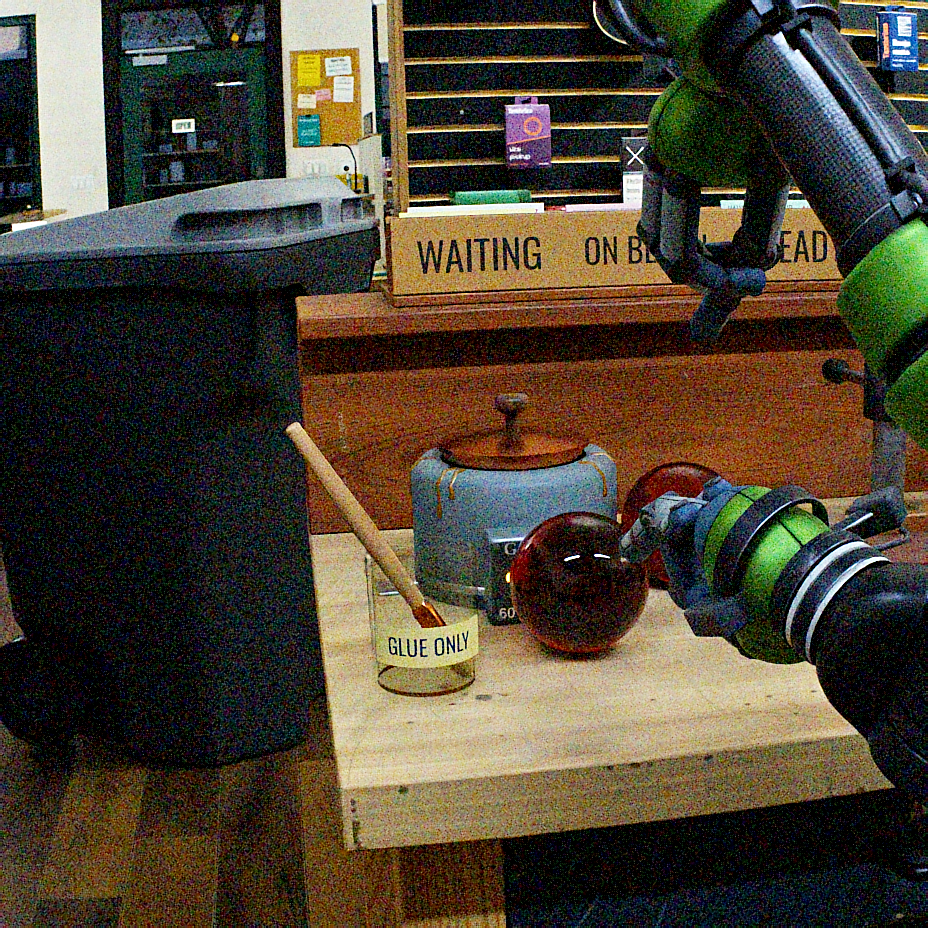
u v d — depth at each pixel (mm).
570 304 1142
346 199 2969
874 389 1052
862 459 1242
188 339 2526
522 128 2947
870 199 481
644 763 721
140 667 2739
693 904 779
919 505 1209
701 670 841
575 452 989
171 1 8734
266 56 8934
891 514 668
